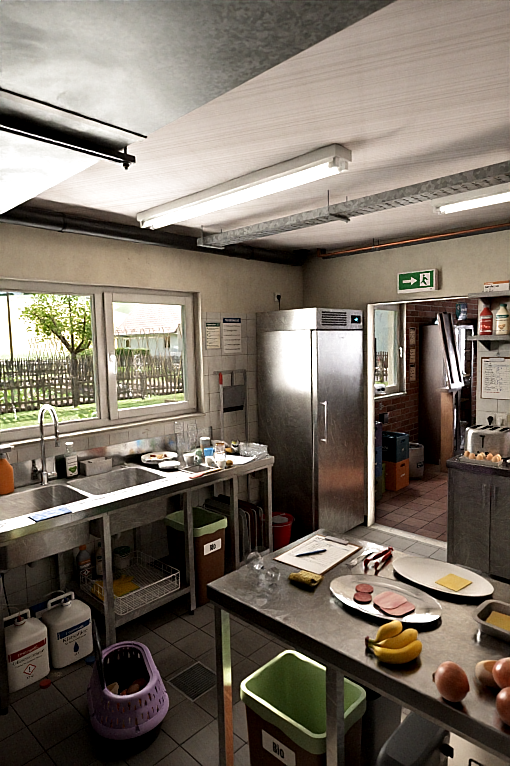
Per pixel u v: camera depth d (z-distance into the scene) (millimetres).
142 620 3106
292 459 4186
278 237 3980
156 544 3730
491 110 1820
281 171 2300
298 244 4291
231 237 3330
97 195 2746
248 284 4308
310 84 1605
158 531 3738
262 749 1734
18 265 2913
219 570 3330
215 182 2569
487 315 3478
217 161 2271
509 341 3591
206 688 2483
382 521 4687
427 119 1883
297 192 2777
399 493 5518
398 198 2488
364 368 4452
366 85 1619
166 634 2951
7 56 987
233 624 3038
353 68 1516
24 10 853
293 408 4131
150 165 2302
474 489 3290
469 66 1520
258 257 4144
